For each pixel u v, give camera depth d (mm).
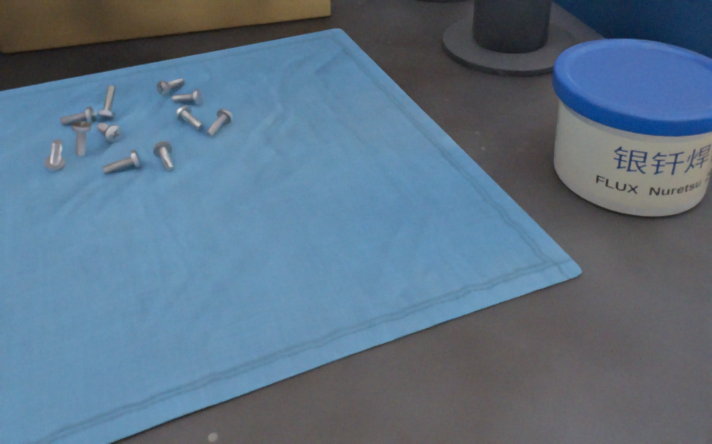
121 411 247
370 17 544
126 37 514
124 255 315
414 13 549
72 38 505
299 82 452
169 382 257
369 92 439
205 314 284
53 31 499
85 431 241
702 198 344
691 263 306
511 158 375
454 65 471
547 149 382
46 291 298
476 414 244
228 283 299
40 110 429
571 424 241
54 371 263
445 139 391
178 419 245
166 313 285
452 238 320
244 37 517
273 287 296
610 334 273
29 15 491
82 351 271
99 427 242
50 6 492
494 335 273
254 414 246
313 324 278
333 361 264
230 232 327
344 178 361
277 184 358
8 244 324
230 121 406
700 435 238
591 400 249
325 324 278
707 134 316
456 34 500
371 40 508
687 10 467
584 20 584
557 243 317
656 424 241
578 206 340
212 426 243
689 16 466
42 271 308
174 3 511
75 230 331
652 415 244
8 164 380
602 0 556
